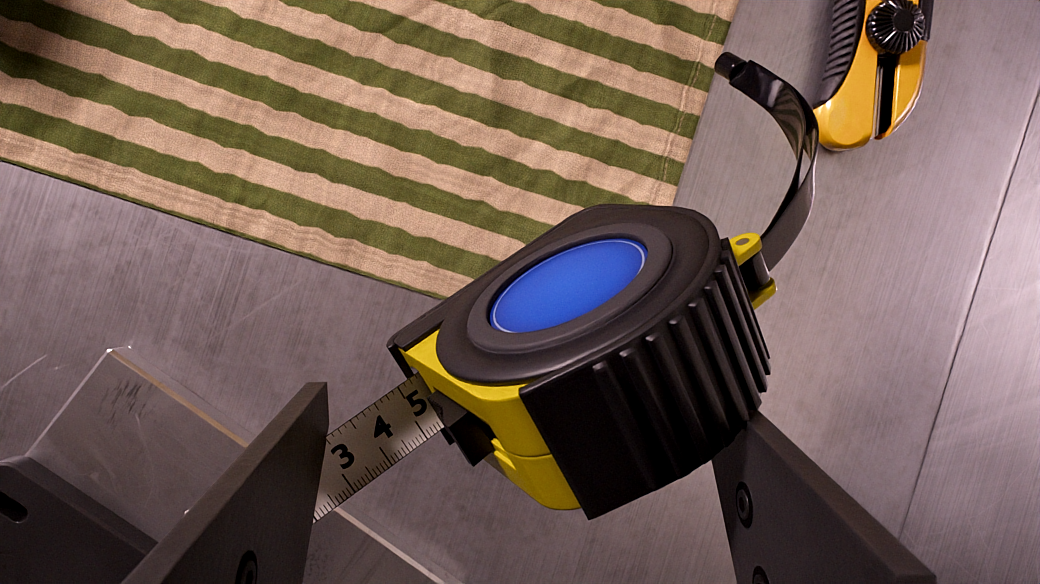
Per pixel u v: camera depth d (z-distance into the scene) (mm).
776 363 299
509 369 120
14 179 277
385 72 286
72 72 278
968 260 304
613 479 120
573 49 291
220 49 281
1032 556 239
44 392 279
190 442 268
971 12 303
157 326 281
